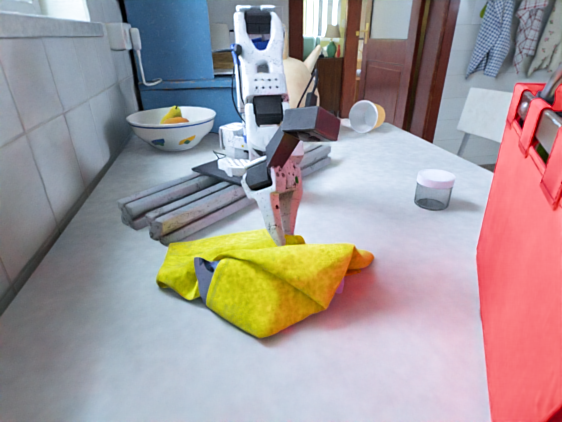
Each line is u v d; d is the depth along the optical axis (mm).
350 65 4386
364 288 400
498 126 1292
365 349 324
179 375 302
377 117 982
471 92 1391
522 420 197
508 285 268
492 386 265
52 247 489
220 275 350
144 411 274
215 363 312
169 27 1164
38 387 295
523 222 262
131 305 381
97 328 352
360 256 383
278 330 333
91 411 275
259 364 311
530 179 269
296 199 410
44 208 526
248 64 429
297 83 850
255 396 283
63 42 657
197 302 384
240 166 588
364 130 1034
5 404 282
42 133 542
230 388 290
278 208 382
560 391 161
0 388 295
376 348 324
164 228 472
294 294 347
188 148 905
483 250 394
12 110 469
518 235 268
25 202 477
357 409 273
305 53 4806
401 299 383
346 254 353
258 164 383
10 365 315
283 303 341
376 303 378
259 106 409
